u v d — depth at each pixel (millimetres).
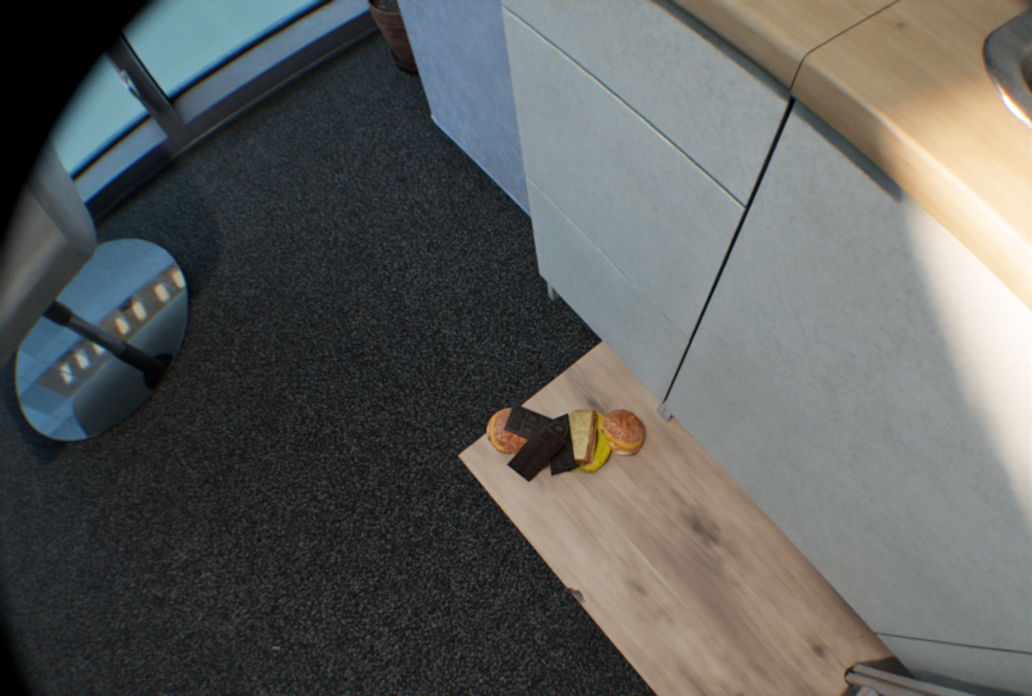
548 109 683
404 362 1255
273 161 1404
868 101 338
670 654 1102
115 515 1148
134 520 1146
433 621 1110
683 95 480
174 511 1154
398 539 1151
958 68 352
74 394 1210
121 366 1231
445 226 1352
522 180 1195
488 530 1160
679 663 1098
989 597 610
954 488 542
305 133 1429
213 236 1340
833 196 426
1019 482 459
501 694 1076
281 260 1322
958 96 344
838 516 806
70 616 1083
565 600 1126
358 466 1190
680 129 517
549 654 1098
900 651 950
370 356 1258
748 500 1187
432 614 1113
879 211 400
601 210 760
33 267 757
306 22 1455
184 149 1403
